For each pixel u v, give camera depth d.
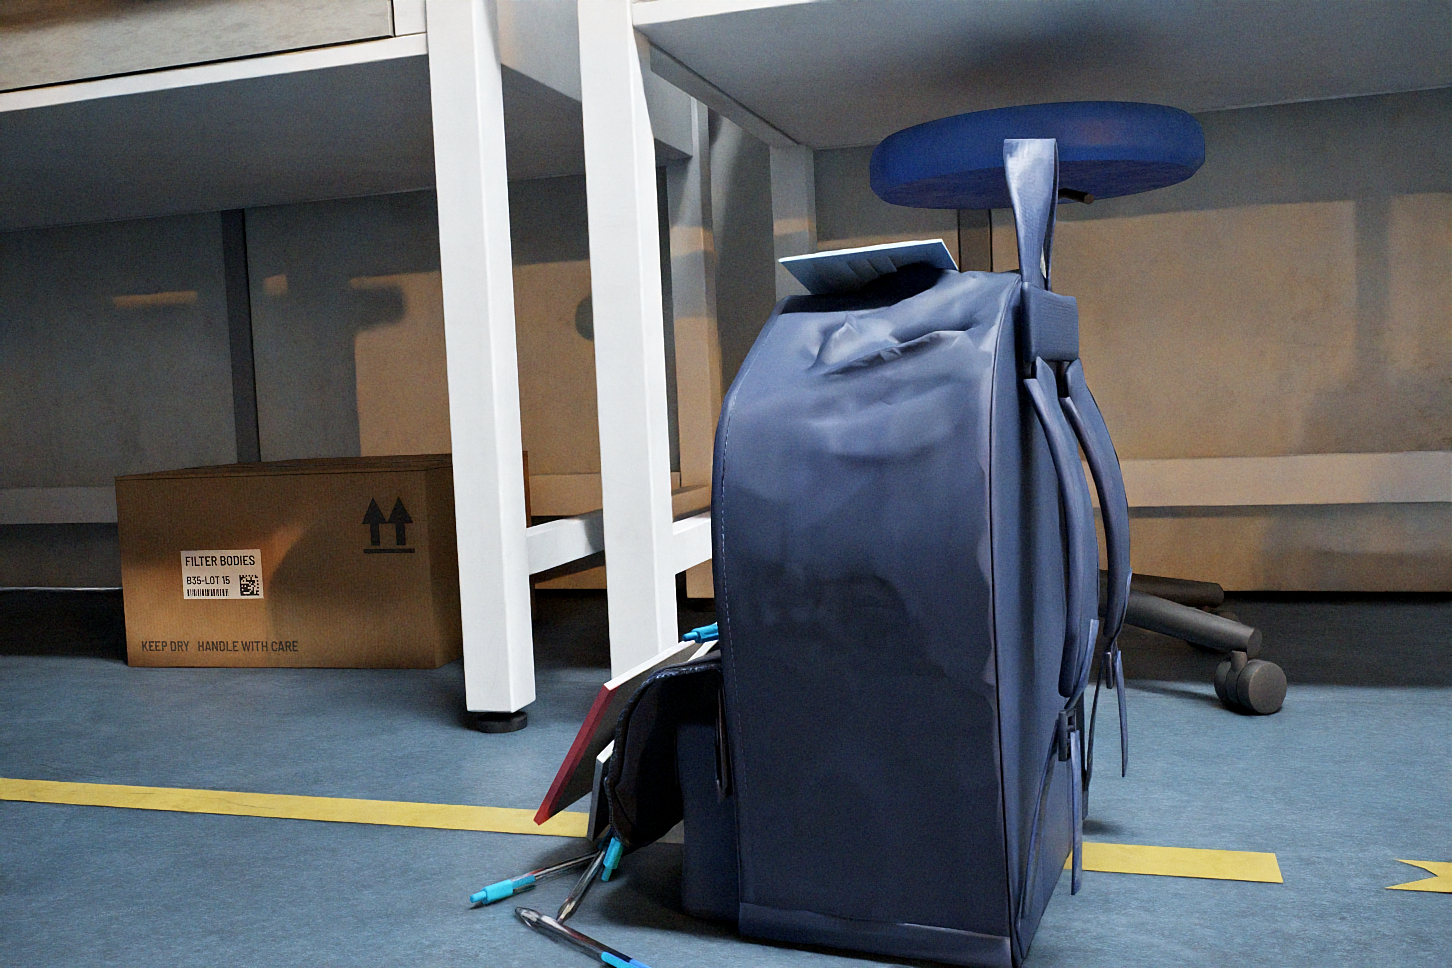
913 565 0.659
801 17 1.138
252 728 1.283
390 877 0.863
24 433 2.321
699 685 0.831
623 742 0.762
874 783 0.687
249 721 1.312
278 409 2.160
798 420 0.693
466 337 1.199
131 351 2.240
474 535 1.211
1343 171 1.661
